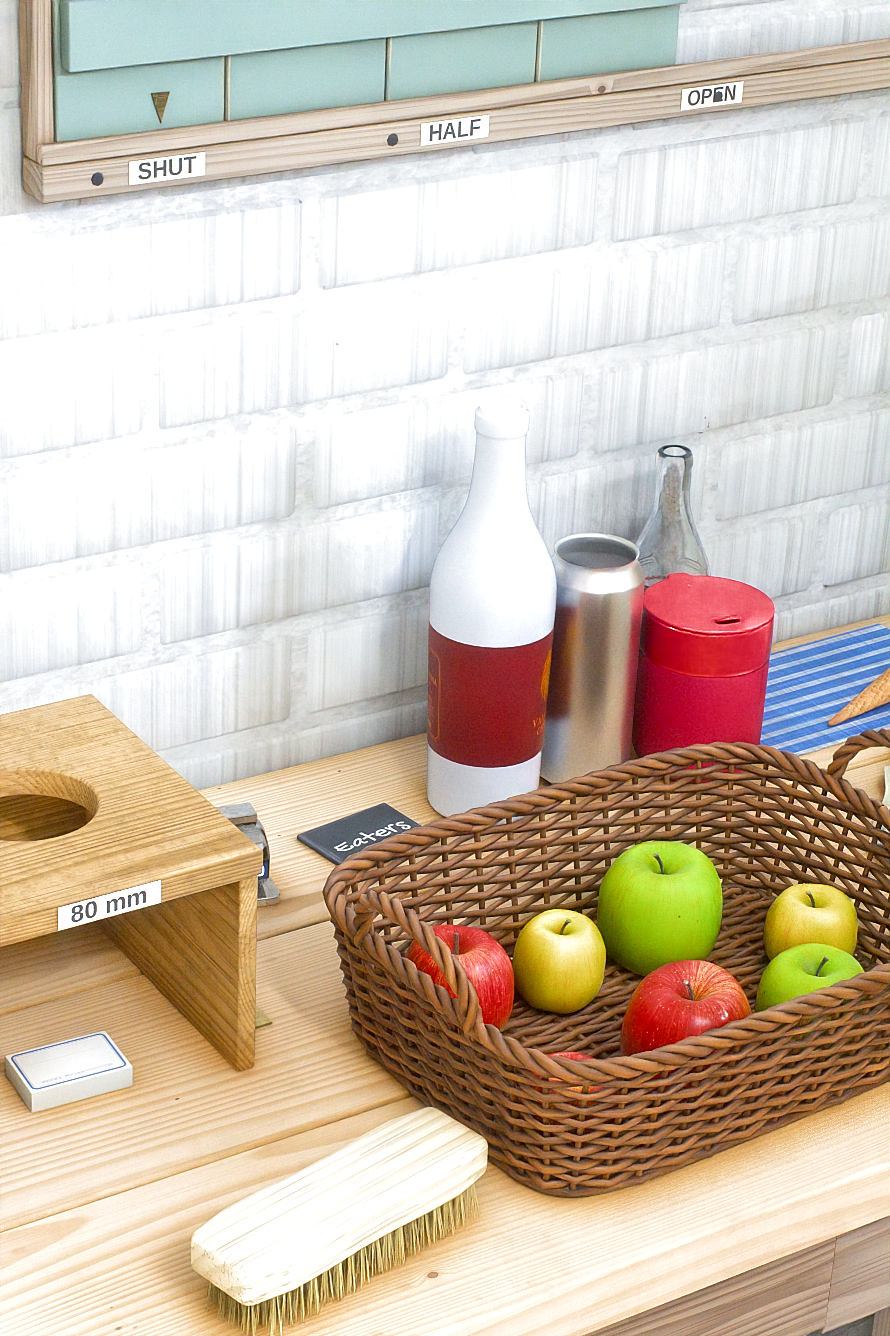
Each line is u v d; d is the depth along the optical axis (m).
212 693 1.871
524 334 1.889
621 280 1.915
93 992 1.666
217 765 1.898
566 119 1.800
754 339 2.006
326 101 1.709
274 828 1.847
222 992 1.592
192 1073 1.597
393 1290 1.435
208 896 1.581
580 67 1.800
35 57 1.593
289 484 1.835
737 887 1.795
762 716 1.923
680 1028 1.540
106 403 1.735
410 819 1.858
